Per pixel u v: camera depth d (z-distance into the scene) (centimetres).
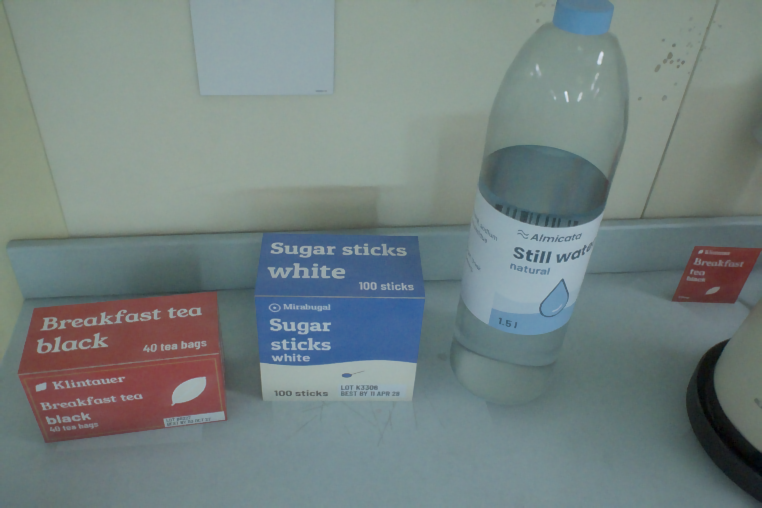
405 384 56.9
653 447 56.1
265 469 52.6
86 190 60.2
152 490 50.7
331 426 55.9
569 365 62.4
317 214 64.9
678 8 56.8
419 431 56.0
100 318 52.8
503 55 57.4
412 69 57.1
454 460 54.1
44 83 53.9
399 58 56.3
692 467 54.9
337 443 54.7
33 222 61.4
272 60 54.8
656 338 65.7
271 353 54.0
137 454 52.9
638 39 58.0
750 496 53.2
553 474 53.7
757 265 74.6
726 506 52.4
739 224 70.5
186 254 63.9
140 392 51.8
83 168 58.9
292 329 52.5
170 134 57.9
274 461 53.1
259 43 53.8
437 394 59.0
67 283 64.2
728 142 65.9
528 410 58.3
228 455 53.3
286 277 51.8
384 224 66.7
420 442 55.2
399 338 53.5
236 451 53.6
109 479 51.2
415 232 66.2
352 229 66.0
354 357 54.7
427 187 64.6
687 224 69.8
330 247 54.8
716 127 64.6
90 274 63.9
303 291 50.7
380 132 60.4
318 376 55.9
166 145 58.5
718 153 66.5
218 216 63.7
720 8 57.2
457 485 52.4
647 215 70.3
